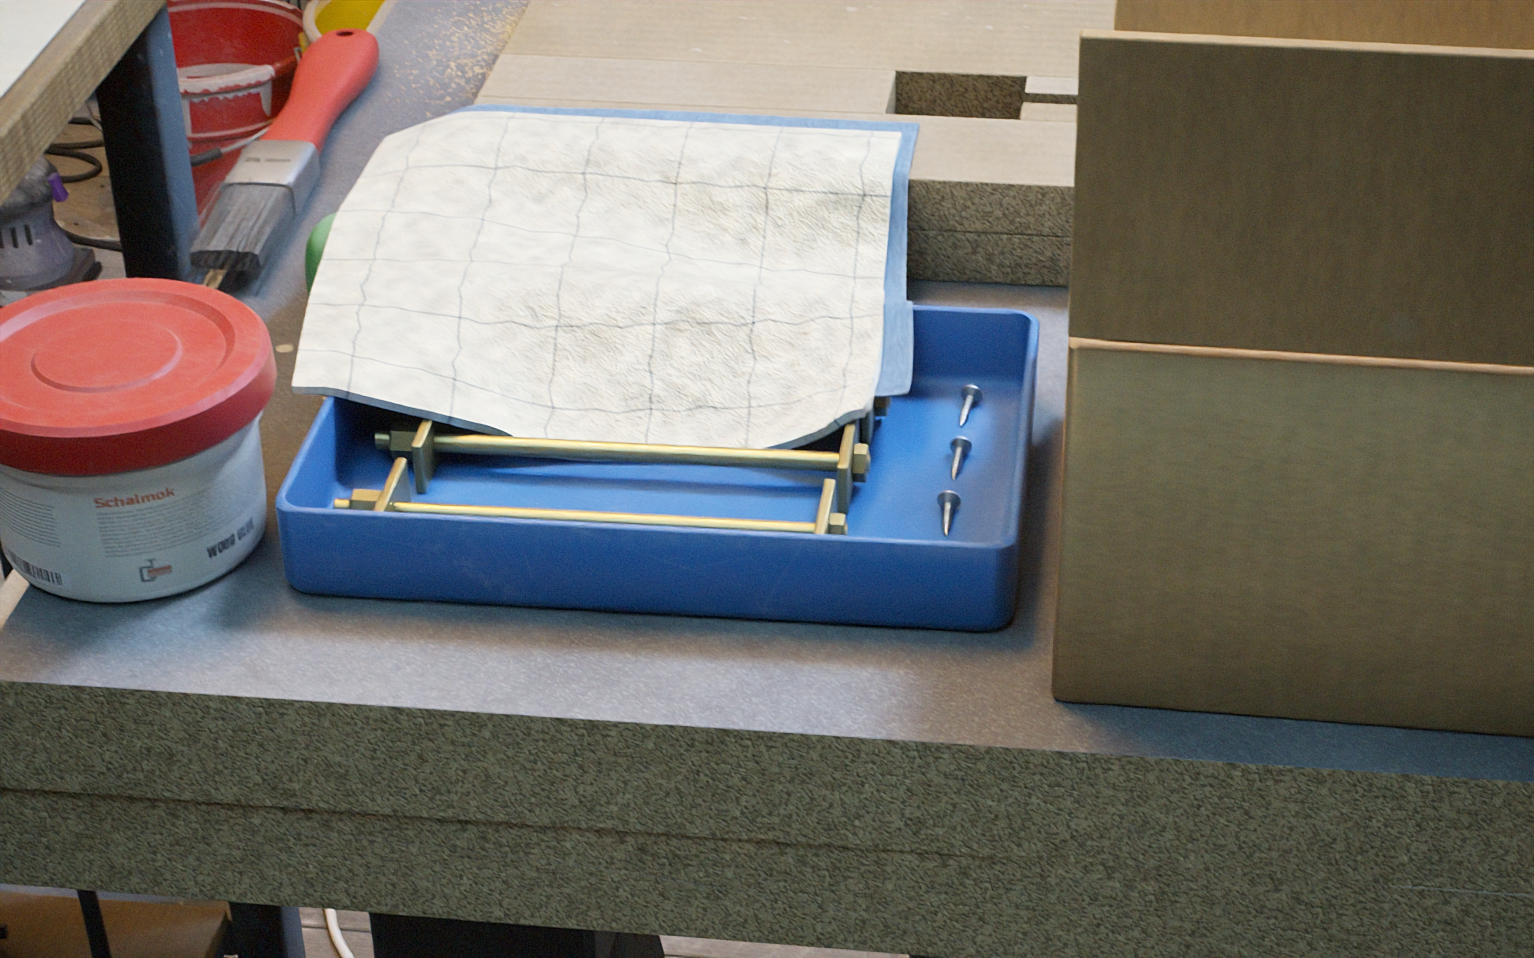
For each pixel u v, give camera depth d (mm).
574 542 808
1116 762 766
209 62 2831
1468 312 694
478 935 853
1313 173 676
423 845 816
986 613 805
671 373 897
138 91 1281
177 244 1324
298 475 832
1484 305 693
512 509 840
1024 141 987
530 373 899
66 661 806
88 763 813
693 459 867
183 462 805
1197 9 846
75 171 2927
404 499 854
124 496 805
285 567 829
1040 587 830
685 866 807
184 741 804
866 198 962
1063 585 762
